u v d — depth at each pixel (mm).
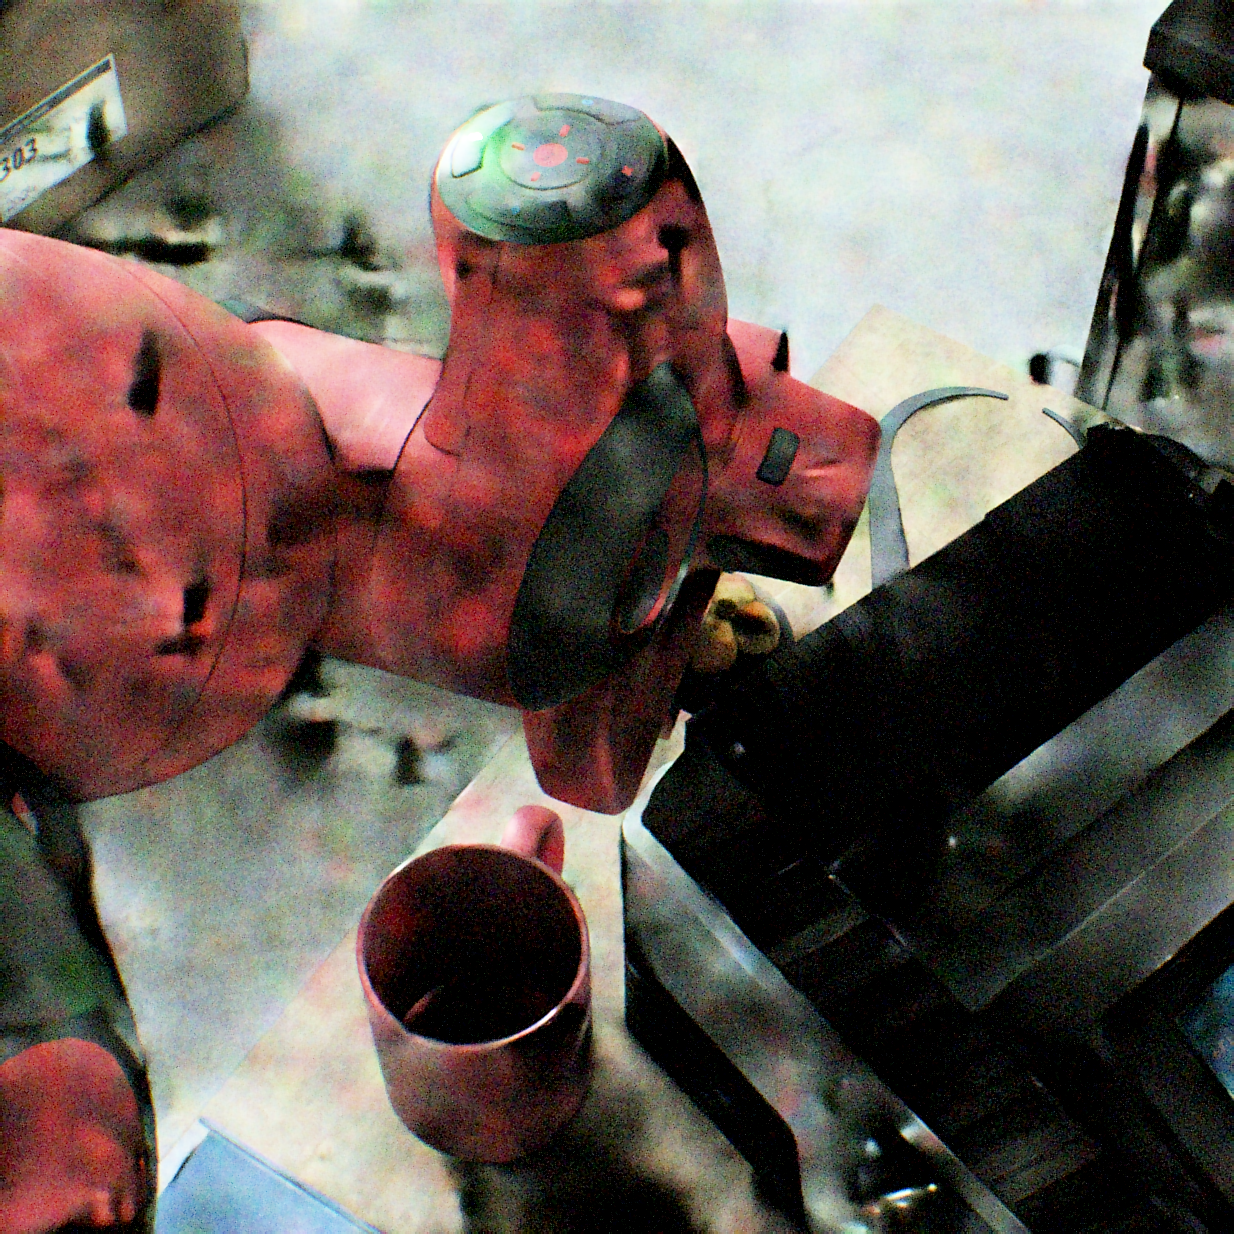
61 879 275
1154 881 675
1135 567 796
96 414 336
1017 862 678
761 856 673
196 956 1590
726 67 2371
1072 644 777
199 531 361
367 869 1663
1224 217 1029
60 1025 251
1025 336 2149
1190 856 681
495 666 604
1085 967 641
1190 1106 607
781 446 734
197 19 2117
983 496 998
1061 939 667
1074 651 777
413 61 2317
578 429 608
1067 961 650
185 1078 1523
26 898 258
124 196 2125
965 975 655
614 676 755
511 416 600
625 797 790
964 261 2210
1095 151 2353
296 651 414
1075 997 626
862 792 722
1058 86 2421
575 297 605
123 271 382
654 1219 750
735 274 2157
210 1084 1523
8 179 1977
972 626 753
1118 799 699
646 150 623
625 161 617
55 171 2033
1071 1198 611
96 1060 258
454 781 1728
